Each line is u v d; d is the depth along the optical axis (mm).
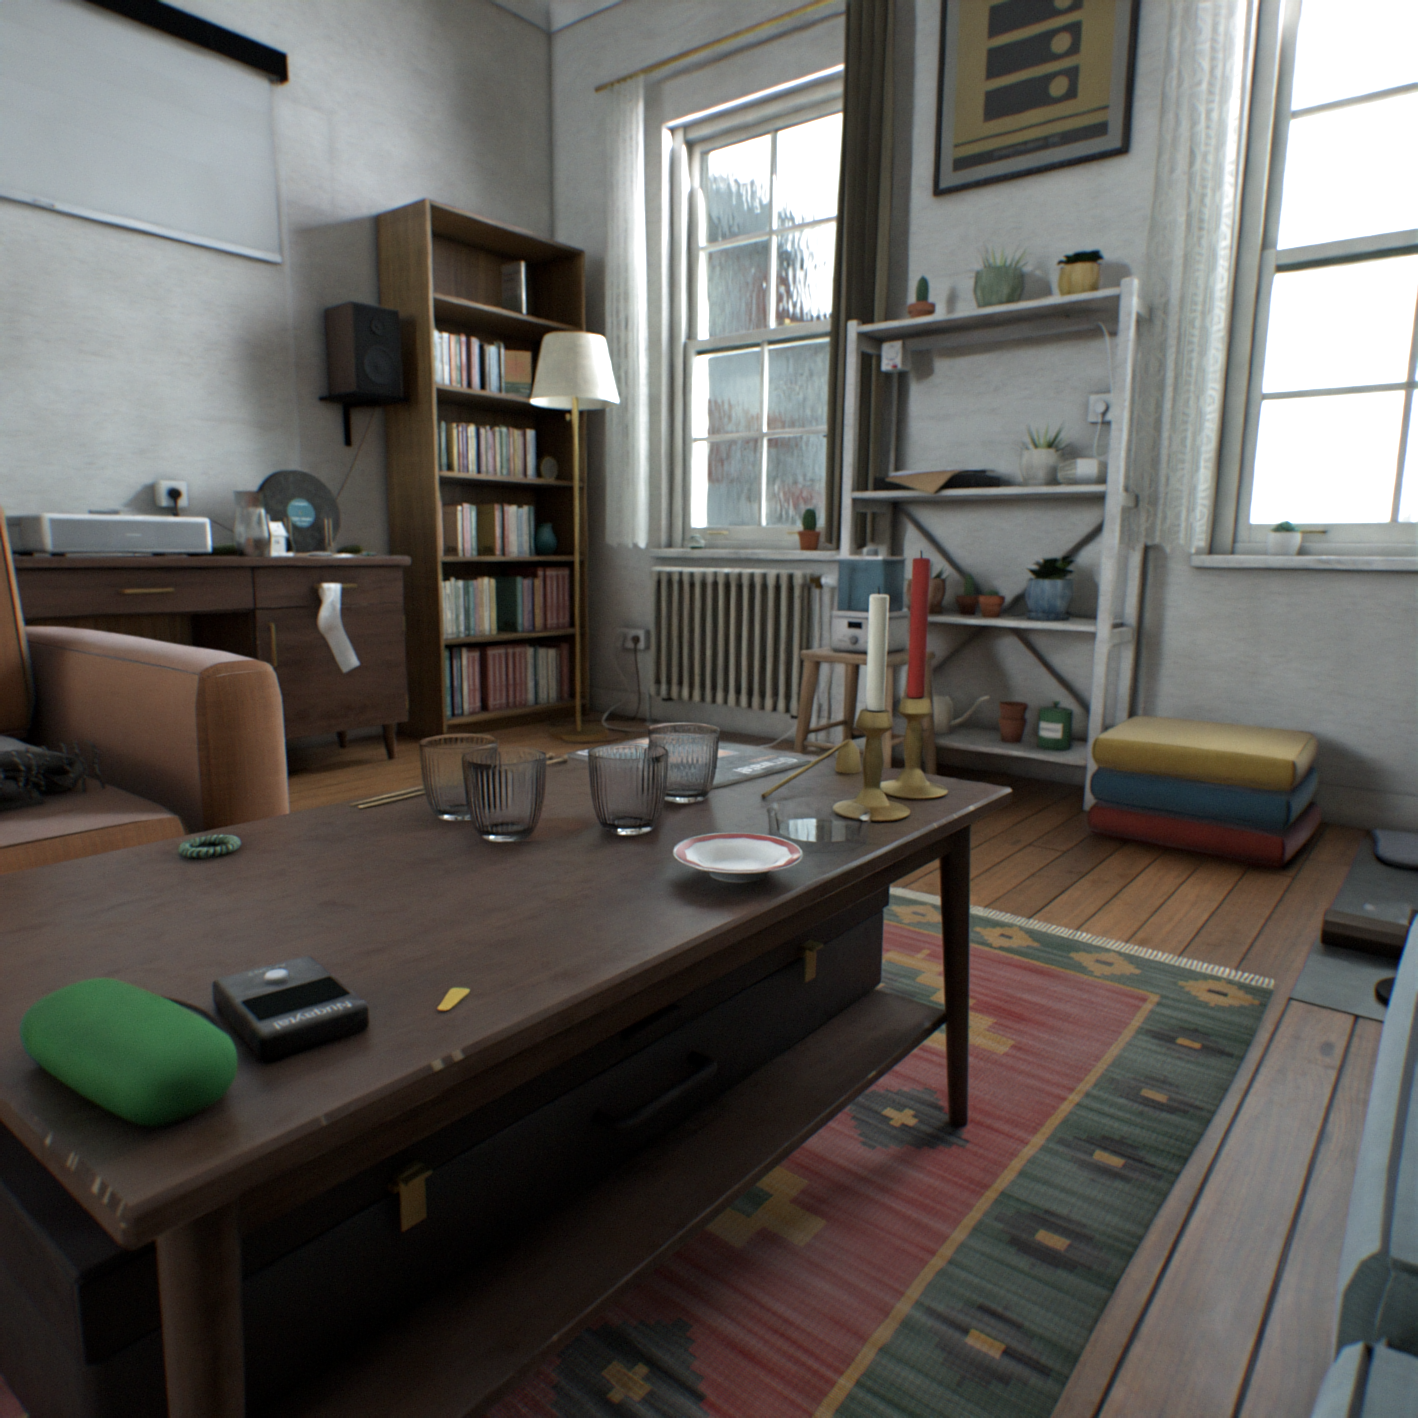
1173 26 2728
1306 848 2579
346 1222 719
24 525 2694
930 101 3298
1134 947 1915
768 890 868
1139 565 3012
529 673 4262
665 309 4117
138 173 3087
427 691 3894
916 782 1209
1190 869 2399
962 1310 995
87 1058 516
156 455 3231
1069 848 2562
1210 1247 1094
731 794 1205
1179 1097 1388
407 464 3801
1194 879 2326
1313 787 2583
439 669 3829
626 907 824
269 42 3374
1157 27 2859
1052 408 3170
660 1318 981
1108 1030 1580
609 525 4253
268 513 3353
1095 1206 1155
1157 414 2883
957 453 3385
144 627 3176
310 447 3643
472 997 657
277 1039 573
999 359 3257
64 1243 603
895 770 1345
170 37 3123
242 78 3307
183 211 3201
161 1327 620
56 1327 612
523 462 4115
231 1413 528
